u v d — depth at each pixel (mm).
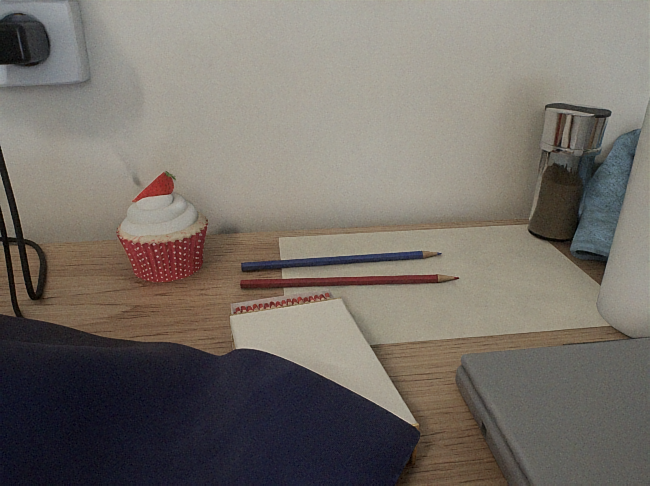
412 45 446
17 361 219
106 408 242
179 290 385
